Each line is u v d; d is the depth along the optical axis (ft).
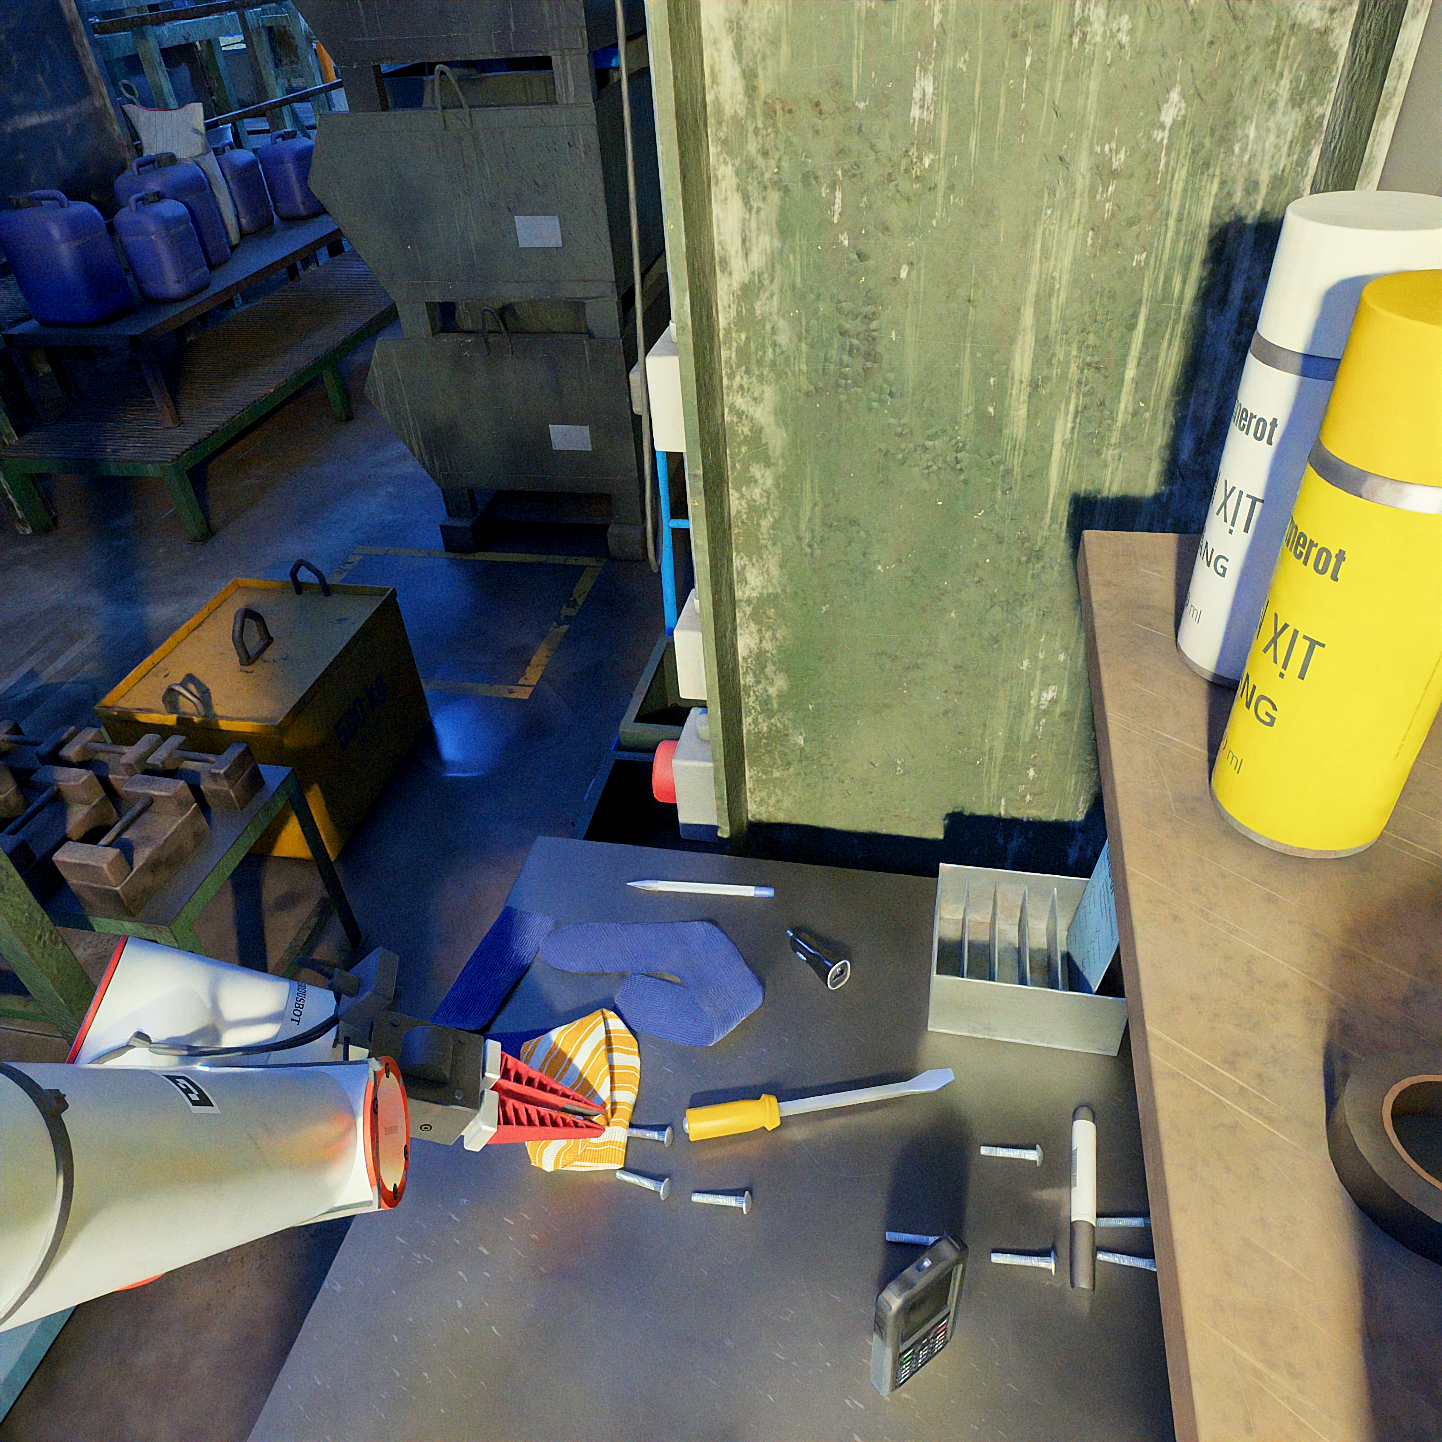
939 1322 2.065
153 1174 1.108
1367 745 1.236
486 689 8.983
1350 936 1.265
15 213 10.739
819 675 3.521
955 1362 2.169
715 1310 2.278
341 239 21.306
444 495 10.753
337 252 21.206
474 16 8.025
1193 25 2.257
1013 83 2.388
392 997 2.102
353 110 8.629
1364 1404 0.884
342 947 6.790
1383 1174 0.976
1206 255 2.520
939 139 2.487
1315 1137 1.070
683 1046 2.809
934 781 3.701
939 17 2.341
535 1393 2.173
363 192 9.026
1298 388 1.365
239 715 6.889
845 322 2.792
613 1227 2.435
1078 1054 2.714
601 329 9.339
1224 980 1.226
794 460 3.065
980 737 3.541
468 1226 2.459
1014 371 2.779
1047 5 2.288
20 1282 0.912
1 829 5.580
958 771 3.651
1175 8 2.246
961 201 2.558
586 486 10.321
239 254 13.456
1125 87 2.349
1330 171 2.267
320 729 7.116
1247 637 1.583
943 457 2.965
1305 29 2.222
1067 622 3.205
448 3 8.008
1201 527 2.935
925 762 3.657
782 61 2.455
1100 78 2.349
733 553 3.300
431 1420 2.145
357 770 7.621
